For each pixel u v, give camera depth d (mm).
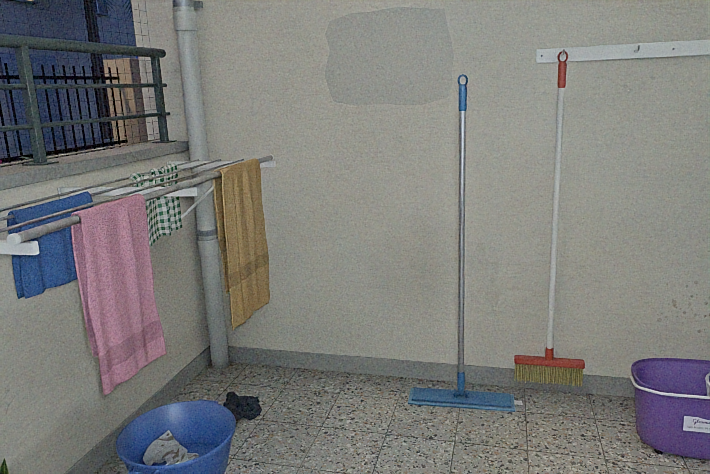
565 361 2315
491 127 2227
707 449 1895
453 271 2404
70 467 1907
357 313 2563
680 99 2042
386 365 2578
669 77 2034
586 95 2115
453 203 2335
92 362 2000
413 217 2392
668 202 2133
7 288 1650
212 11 2396
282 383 2560
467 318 2439
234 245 1977
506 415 2242
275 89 2408
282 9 2320
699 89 2020
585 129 2144
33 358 1748
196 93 2419
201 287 2709
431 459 1998
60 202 1506
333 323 2605
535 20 2098
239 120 2483
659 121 2075
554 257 2231
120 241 1405
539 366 2354
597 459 1961
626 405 2276
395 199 2393
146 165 2273
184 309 2569
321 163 2436
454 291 2424
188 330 2606
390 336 2549
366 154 2377
